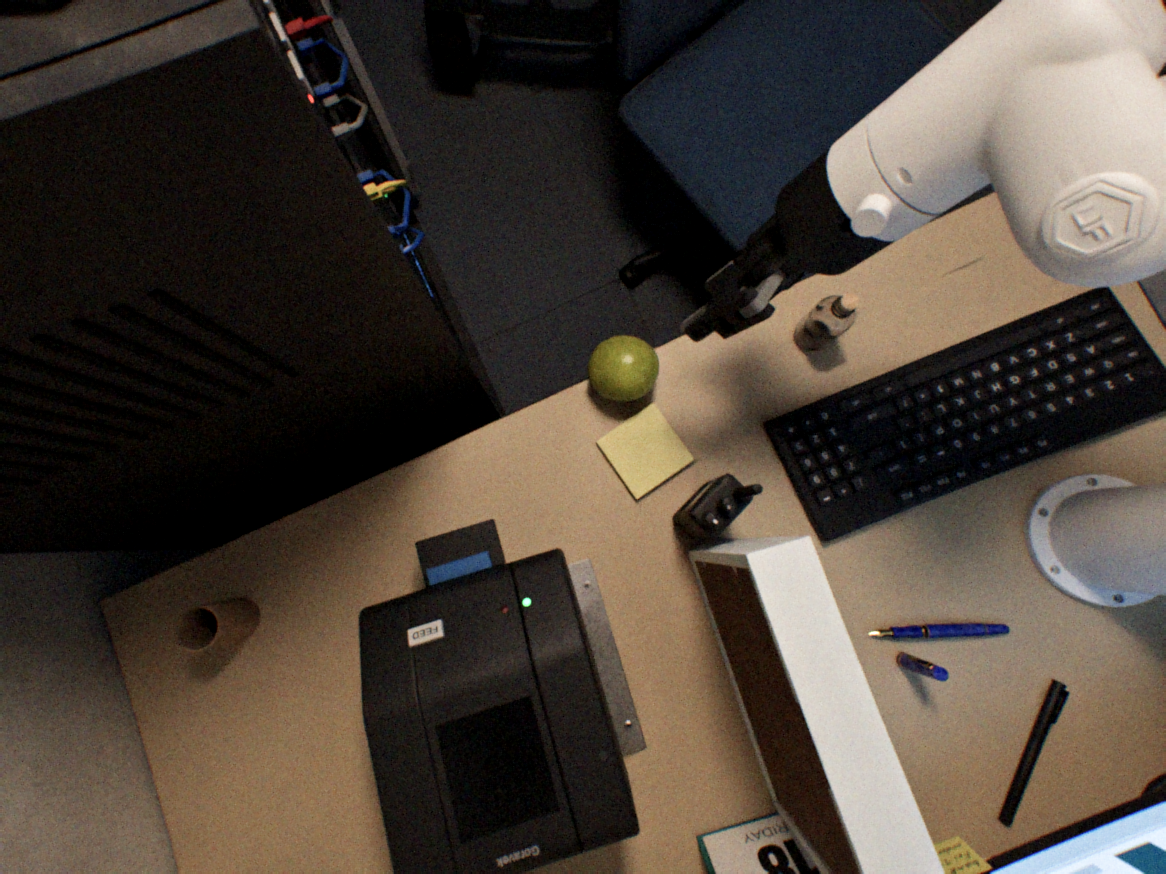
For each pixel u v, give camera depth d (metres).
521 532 0.710
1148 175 0.318
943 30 1.101
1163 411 0.695
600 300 1.523
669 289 1.521
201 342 0.426
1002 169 0.358
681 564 0.699
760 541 0.529
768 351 0.732
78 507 0.602
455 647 0.561
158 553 0.845
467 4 1.308
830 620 0.446
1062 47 0.326
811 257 0.455
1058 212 0.340
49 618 0.653
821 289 0.742
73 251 0.311
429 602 0.589
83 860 0.589
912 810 0.428
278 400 0.563
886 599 0.688
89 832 0.603
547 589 0.578
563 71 1.615
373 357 0.562
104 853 0.609
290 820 0.674
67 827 0.587
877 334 0.731
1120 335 0.705
